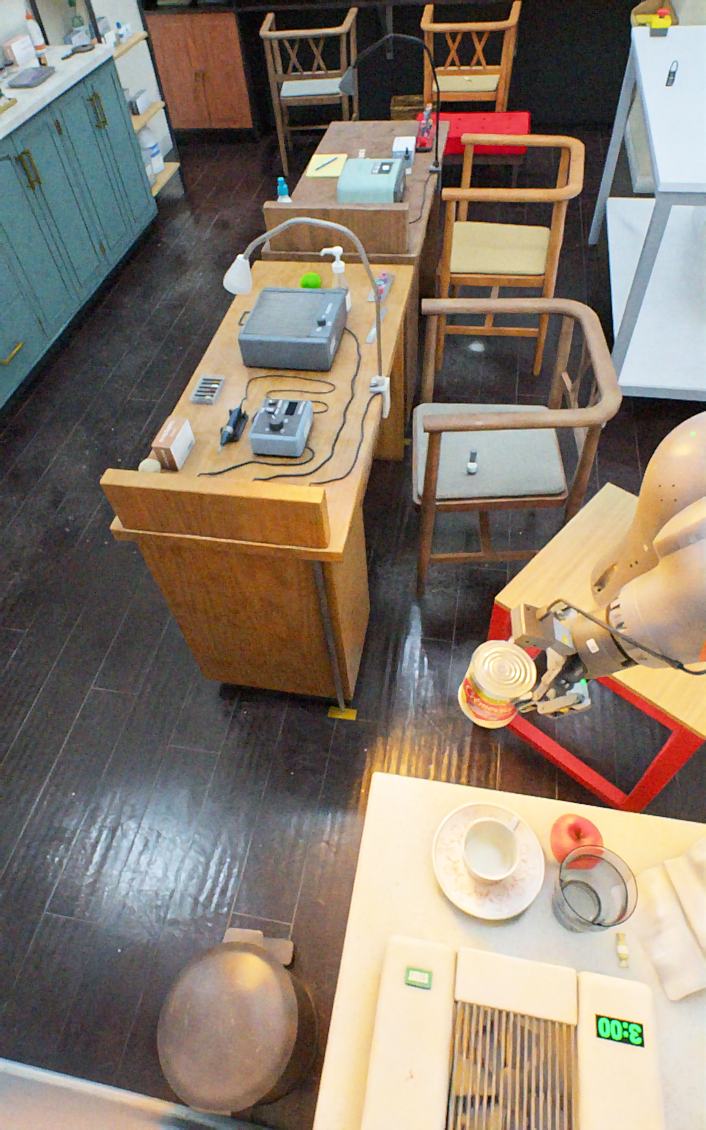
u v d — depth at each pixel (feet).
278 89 15.378
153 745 6.108
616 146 10.070
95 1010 4.831
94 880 5.398
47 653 6.829
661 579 2.149
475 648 6.523
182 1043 3.652
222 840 5.529
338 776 5.806
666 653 2.164
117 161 11.187
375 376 5.164
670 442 3.411
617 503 4.950
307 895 5.219
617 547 4.259
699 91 7.394
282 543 4.253
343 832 5.504
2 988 4.959
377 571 7.212
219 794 5.777
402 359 7.105
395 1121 2.161
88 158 10.397
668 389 7.716
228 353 5.678
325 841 5.468
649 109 7.158
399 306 5.964
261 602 4.977
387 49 14.276
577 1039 2.290
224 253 12.089
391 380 7.340
